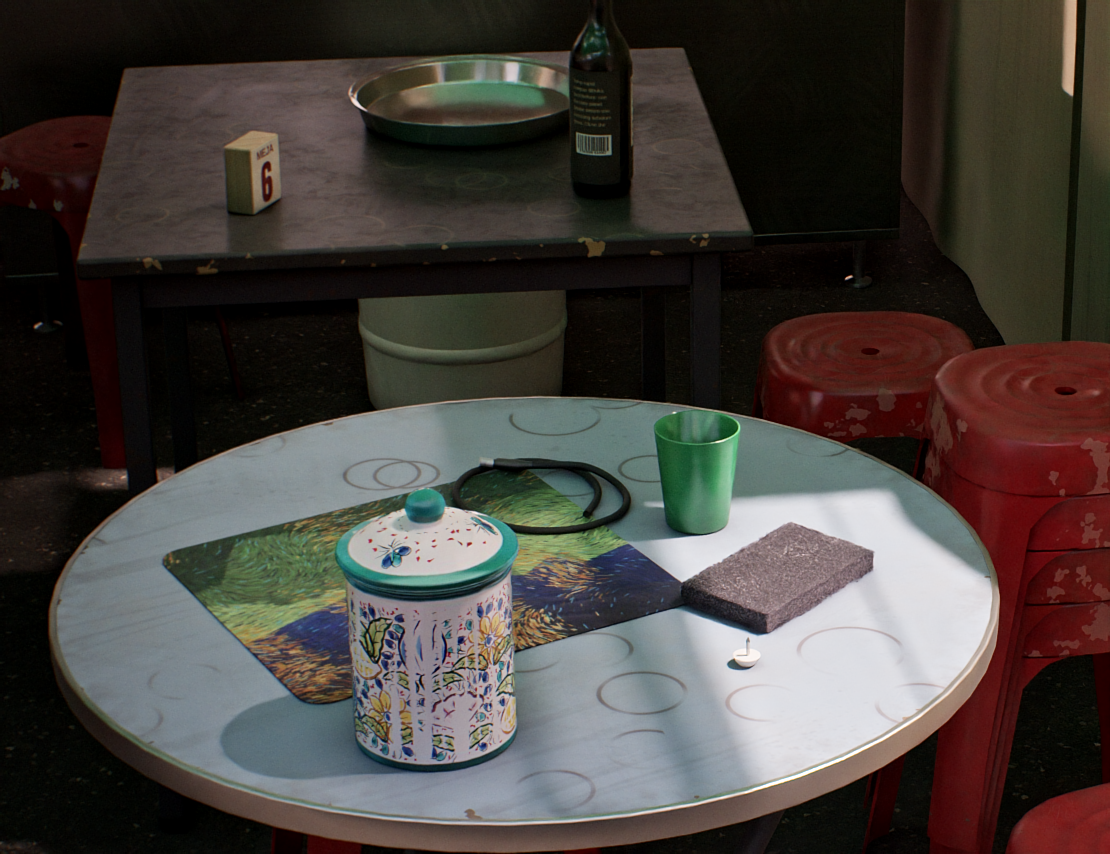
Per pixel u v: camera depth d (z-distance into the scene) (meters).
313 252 3.232
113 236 3.259
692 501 2.574
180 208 3.348
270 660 2.356
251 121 3.649
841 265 5.373
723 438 2.612
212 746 2.230
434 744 2.196
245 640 2.386
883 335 3.840
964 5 5.082
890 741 2.280
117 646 2.373
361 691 2.204
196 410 4.701
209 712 2.278
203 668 2.343
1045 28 4.595
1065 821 2.741
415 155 3.536
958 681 2.359
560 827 2.149
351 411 4.711
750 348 4.996
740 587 2.460
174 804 3.513
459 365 4.599
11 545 4.233
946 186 5.298
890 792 3.543
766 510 2.643
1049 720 3.846
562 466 2.697
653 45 4.975
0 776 3.632
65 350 4.921
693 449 2.548
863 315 3.895
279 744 2.236
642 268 3.349
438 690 2.179
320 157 3.523
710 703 2.316
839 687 2.346
